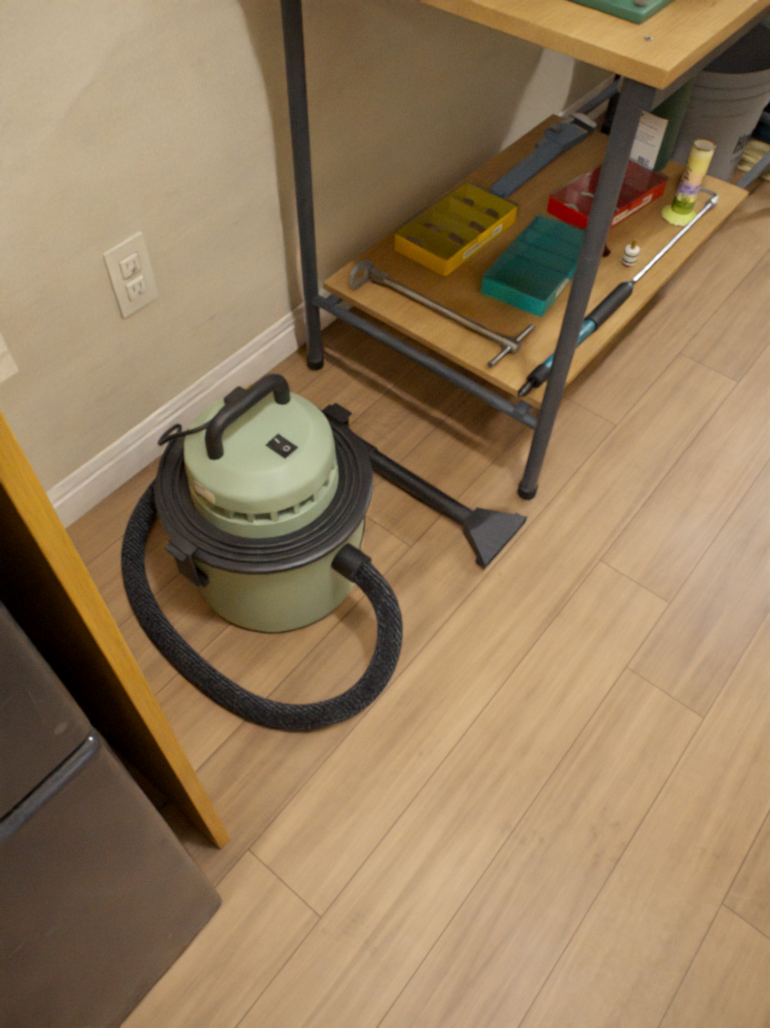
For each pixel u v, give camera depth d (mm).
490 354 1301
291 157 1306
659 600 1267
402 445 1447
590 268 990
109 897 662
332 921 991
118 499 1366
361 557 1096
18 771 455
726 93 1549
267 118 1218
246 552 1041
